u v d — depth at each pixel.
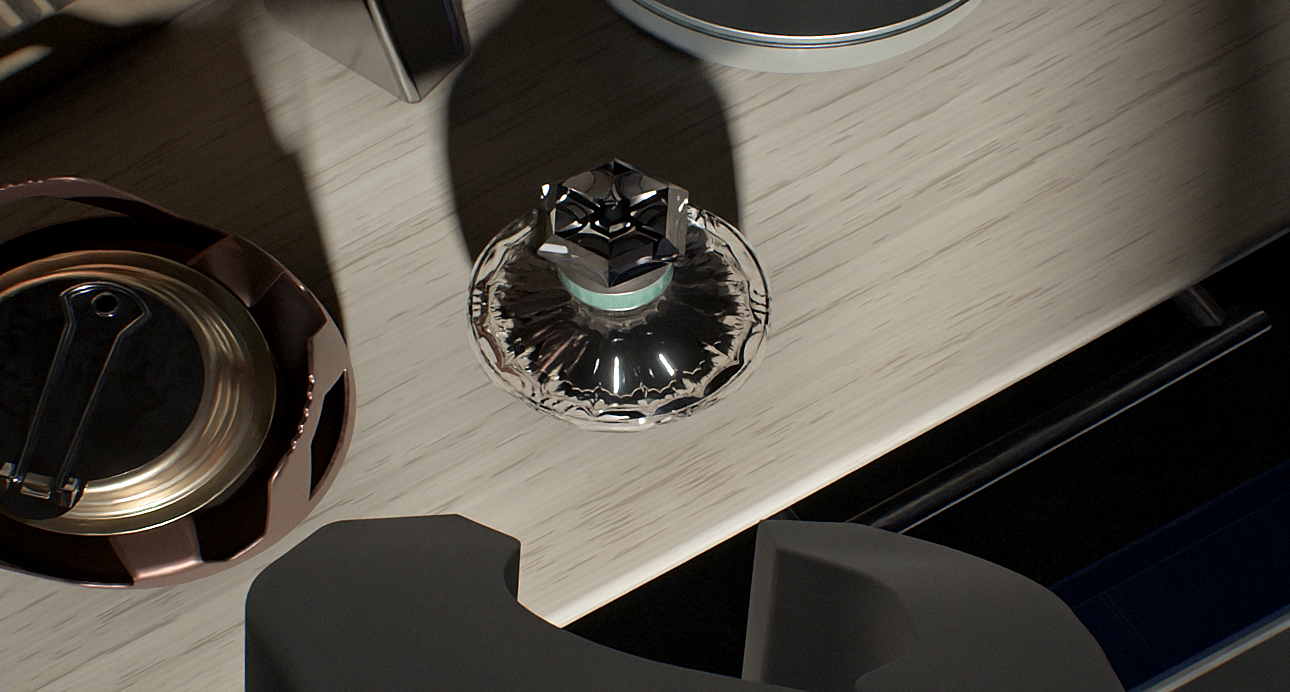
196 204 0.562
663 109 0.566
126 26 0.555
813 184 0.562
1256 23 0.569
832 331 0.556
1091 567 1.200
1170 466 1.413
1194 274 0.559
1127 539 1.406
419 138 0.565
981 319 0.557
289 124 0.565
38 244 0.553
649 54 0.568
